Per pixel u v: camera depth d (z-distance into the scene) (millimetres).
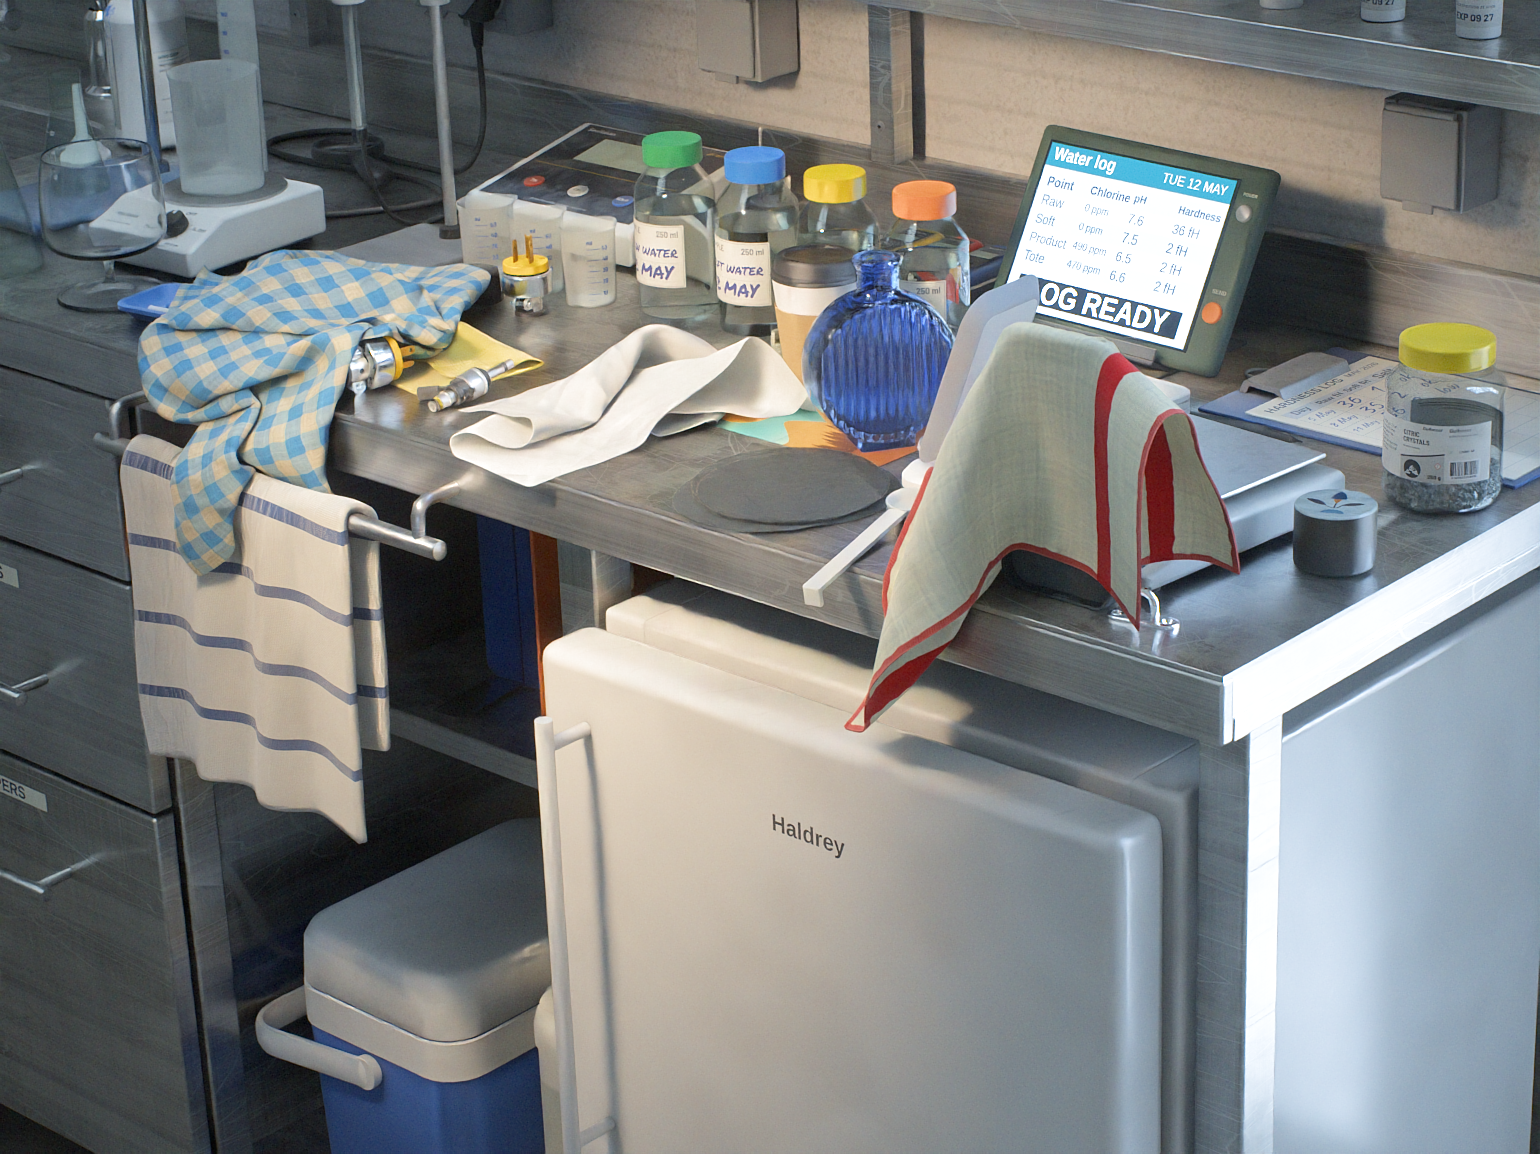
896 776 2125
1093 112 2631
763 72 2784
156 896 2810
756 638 2301
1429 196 2385
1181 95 2571
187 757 2615
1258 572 2112
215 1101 2895
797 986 2245
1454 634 2267
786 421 2391
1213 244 2426
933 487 2050
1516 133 2389
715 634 2310
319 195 2827
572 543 2318
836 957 2211
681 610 2350
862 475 2278
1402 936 2301
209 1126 2909
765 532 2203
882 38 2693
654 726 2261
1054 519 2073
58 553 2754
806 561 2171
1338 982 2251
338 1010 2821
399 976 2759
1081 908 2051
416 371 2520
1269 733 2031
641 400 2399
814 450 2336
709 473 2290
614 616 2355
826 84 2806
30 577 2792
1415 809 2274
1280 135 2522
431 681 2891
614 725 2288
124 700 2754
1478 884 2365
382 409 2448
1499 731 2337
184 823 2798
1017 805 2069
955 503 2042
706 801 2249
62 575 2759
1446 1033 2380
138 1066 2910
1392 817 2254
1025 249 2532
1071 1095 2105
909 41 2705
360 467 2446
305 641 2475
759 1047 2289
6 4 3395
